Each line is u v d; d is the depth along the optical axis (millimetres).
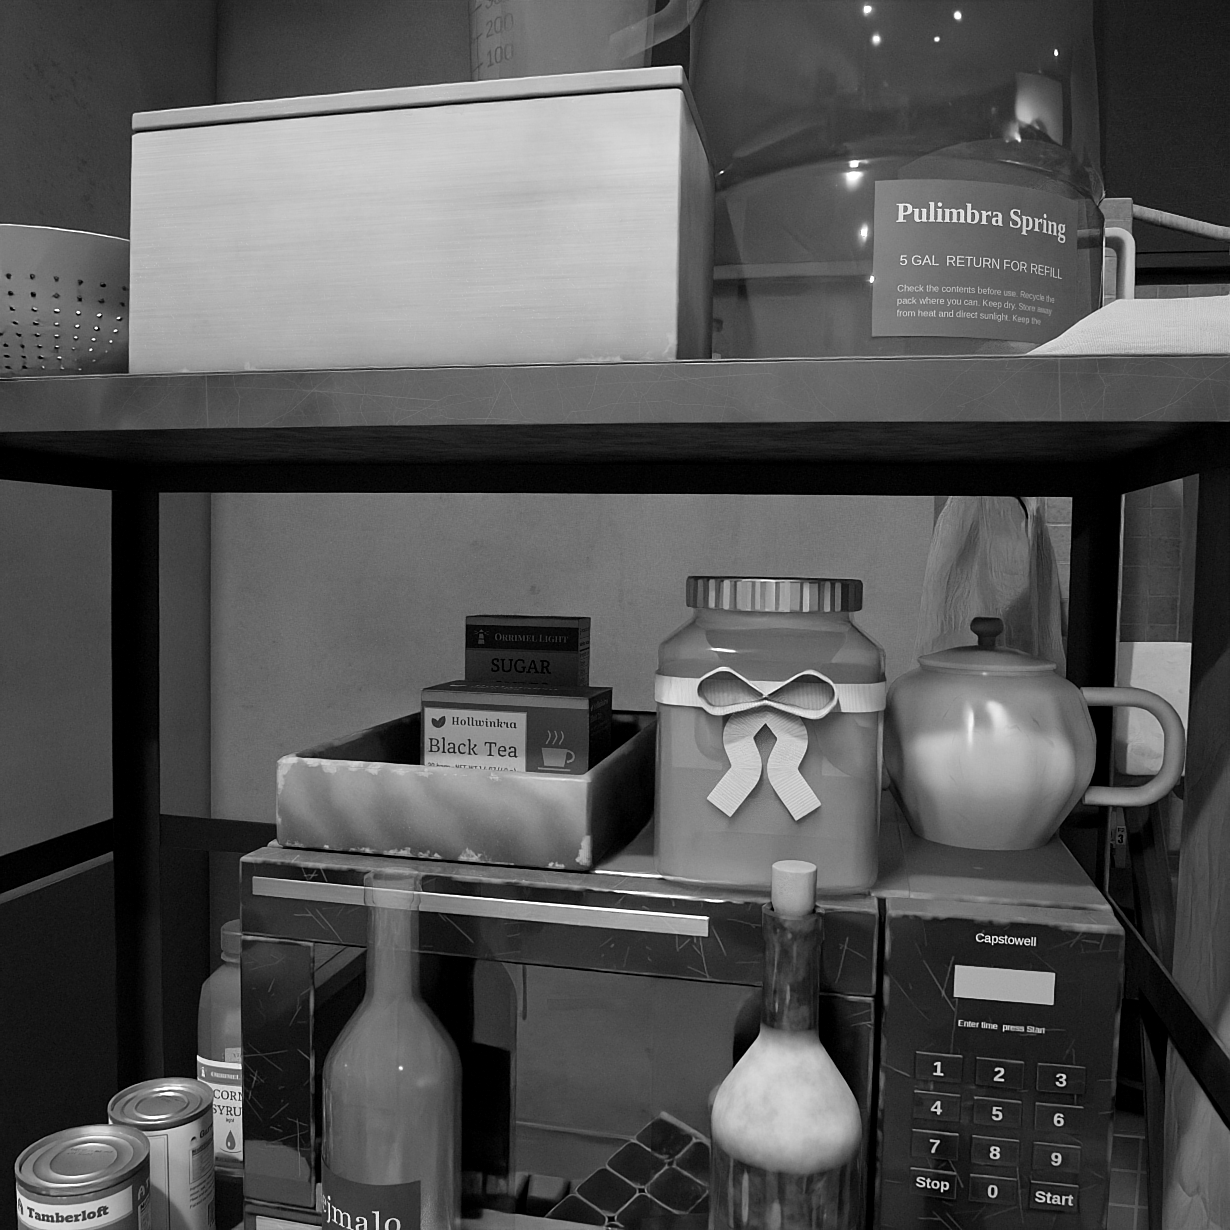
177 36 2380
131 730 1208
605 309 540
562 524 2402
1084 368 489
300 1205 669
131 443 950
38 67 1975
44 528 2042
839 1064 595
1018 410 496
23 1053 2008
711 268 646
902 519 2249
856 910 591
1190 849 746
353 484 1140
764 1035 544
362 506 2500
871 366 509
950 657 729
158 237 590
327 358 572
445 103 554
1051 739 685
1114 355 486
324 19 2473
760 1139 520
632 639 2379
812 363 515
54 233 686
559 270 544
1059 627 1342
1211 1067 670
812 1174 516
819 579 617
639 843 714
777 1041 538
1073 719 699
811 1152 516
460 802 660
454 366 552
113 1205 626
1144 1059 887
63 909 2111
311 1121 665
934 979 583
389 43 2442
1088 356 489
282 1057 667
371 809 672
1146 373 484
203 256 585
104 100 2157
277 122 573
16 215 1941
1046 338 619
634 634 2378
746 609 613
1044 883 634
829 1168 518
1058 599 1342
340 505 2511
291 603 2547
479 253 552
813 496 2285
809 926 533
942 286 603
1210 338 514
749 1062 545
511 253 549
